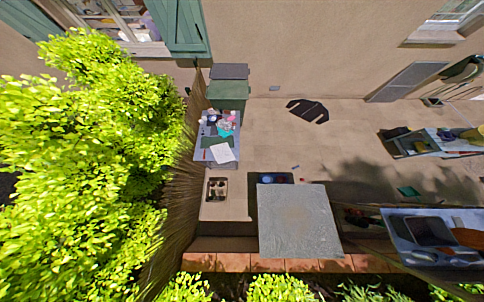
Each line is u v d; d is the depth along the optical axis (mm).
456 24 1743
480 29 1633
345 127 2523
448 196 1941
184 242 1328
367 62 2067
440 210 1116
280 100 2853
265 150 2281
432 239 988
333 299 1431
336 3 1414
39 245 636
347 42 1788
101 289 860
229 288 1467
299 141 2370
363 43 1799
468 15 1652
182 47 1780
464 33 1736
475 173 2106
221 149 1431
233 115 1665
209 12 1494
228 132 1532
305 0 1393
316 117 2626
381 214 1103
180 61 2074
